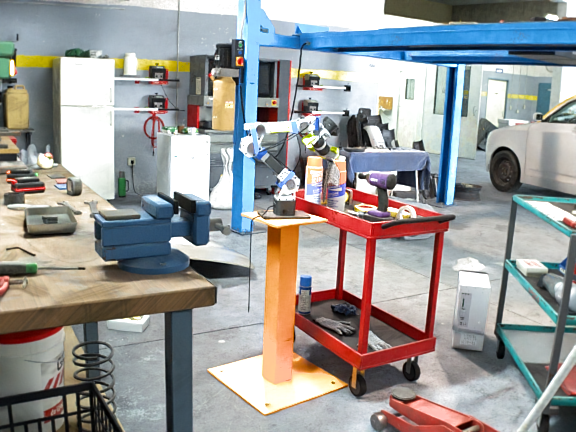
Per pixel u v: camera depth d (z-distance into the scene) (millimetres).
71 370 2302
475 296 3052
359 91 8620
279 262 2544
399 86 15620
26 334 1757
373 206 2908
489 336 3312
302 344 3132
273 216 2509
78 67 6023
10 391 1744
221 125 5129
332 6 8112
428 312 2661
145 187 7305
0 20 6080
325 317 3032
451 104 7290
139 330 3178
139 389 2567
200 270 4324
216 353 2975
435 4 20456
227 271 4331
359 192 3113
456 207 7277
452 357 3027
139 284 1232
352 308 3107
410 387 2696
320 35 5263
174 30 7084
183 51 7196
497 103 17511
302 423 2364
